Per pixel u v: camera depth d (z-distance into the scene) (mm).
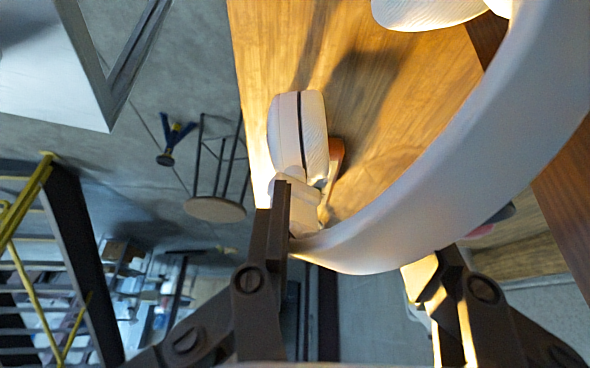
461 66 291
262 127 394
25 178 2227
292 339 7718
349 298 2795
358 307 2473
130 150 2151
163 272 7687
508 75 64
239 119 1624
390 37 265
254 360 66
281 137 195
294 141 194
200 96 1608
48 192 2327
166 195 2906
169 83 1526
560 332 737
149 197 2971
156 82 1523
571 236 137
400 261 99
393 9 151
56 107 537
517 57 64
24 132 1989
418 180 73
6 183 2324
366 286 2298
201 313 79
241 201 1611
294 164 200
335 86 322
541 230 736
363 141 415
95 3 1155
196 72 1452
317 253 103
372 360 2041
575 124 74
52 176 2353
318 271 3486
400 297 1657
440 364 87
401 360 1590
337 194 583
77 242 2695
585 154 146
